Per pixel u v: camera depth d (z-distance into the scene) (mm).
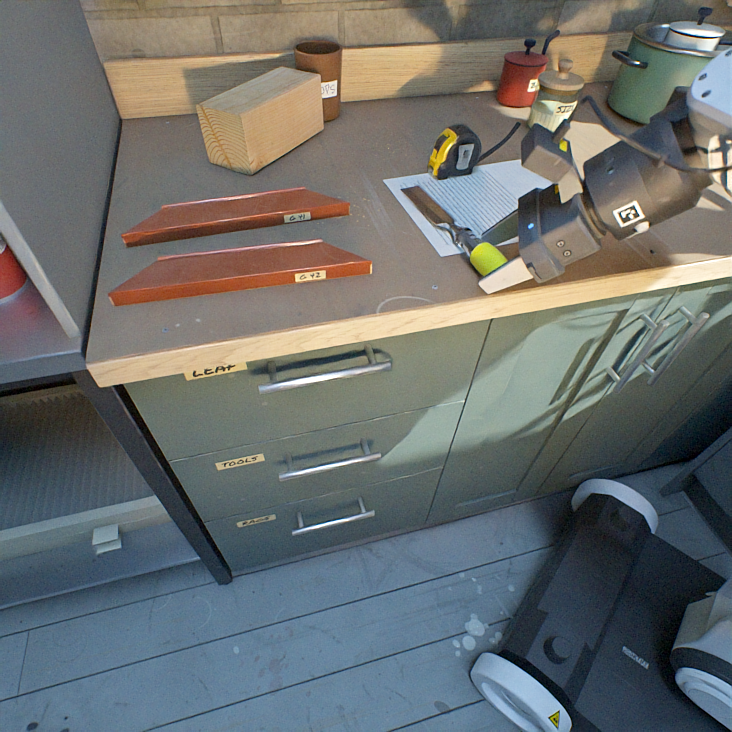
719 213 681
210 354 502
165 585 1172
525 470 1112
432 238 621
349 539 1127
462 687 1044
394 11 857
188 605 1143
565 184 449
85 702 1012
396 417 769
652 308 727
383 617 1135
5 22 447
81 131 616
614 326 750
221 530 913
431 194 697
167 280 523
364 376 665
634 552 1057
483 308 562
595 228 459
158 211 616
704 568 1062
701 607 867
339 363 630
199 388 595
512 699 960
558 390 861
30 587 963
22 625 1107
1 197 377
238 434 691
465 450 928
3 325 499
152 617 1124
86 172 605
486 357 708
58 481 1034
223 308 524
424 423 807
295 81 746
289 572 1200
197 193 687
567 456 1095
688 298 732
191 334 496
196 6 779
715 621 804
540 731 936
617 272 583
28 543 971
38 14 540
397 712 1012
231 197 637
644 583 1038
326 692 1033
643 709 887
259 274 534
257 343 508
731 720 791
